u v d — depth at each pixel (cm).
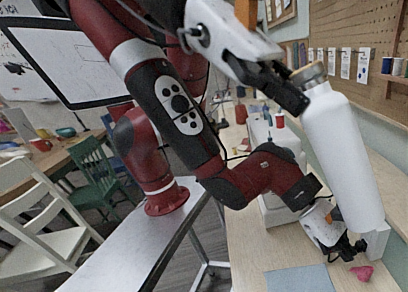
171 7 20.8
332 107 25.2
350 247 57.6
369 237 59.4
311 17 94.8
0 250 196.7
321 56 90.6
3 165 96.2
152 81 30.4
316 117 26.1
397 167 74.6
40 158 164.5
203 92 54.3
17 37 44.3
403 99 58.8
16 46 44.7
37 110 278.9
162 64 30.7
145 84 30.3
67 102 52.0
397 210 55.5
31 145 191.3
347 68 74.9
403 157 69.8
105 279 60.9
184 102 33.3
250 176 45.3
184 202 85.8
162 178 76.5
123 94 57.6
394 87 60.5
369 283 59.6
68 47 48.2
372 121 79.9
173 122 34.3
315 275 62.5
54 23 45.9
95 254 69.1
